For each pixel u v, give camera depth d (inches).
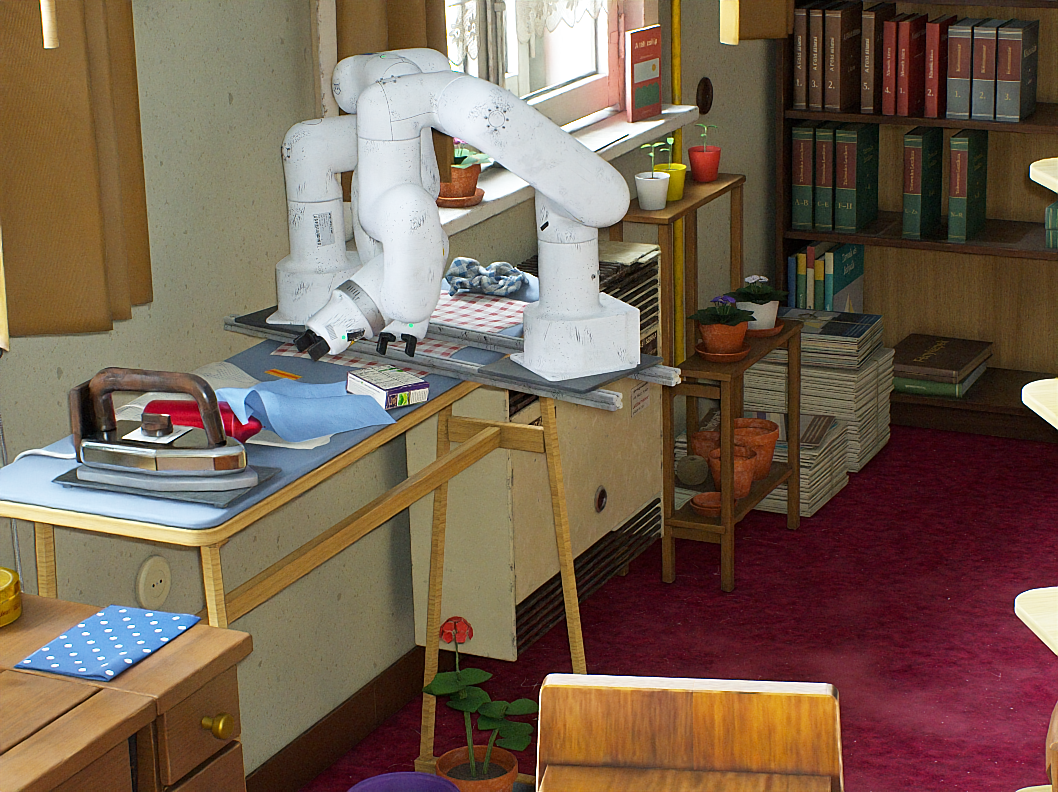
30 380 125.84
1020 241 217.39
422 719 155.93
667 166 186.14
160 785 100.16
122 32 113.24
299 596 153.55
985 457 215.51
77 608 106.47
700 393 182.63
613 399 120.17
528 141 114.74
